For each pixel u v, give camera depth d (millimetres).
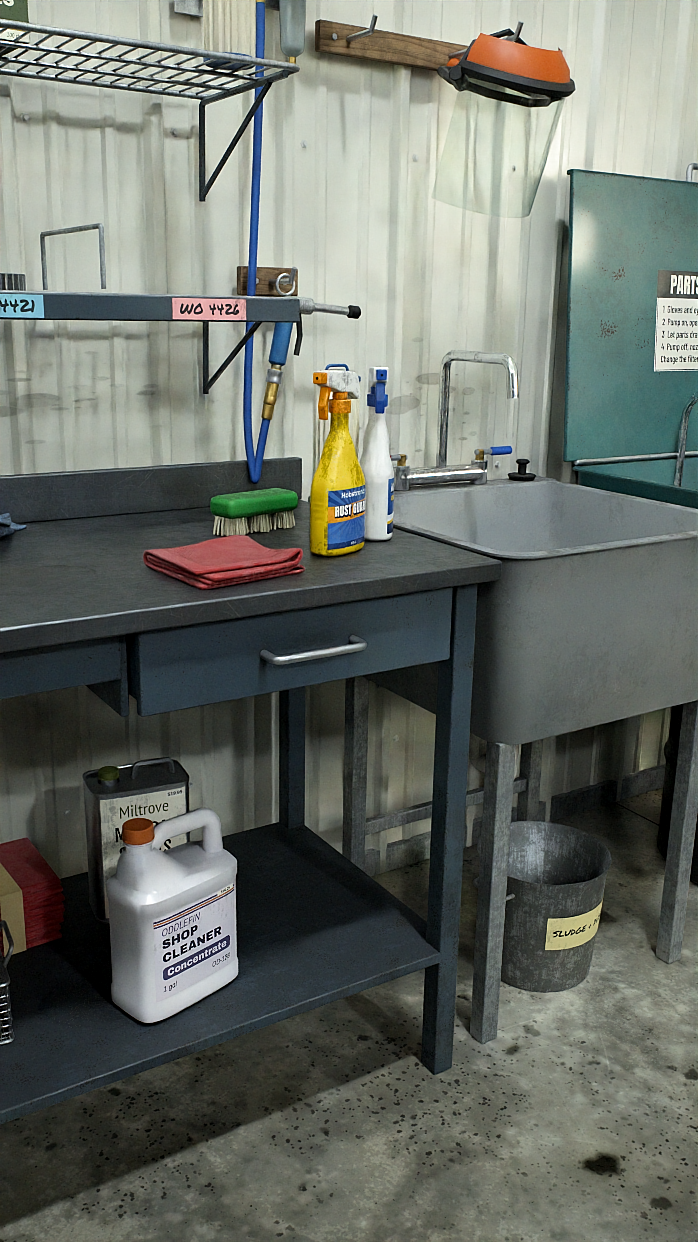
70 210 1799
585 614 1760
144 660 1353
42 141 1749
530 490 2323
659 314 2439
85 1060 1511
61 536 1714
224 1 1559
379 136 2068
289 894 1949
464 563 1582
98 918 1852
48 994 1654
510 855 2238
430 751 2524
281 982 1695
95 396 1897
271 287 1985
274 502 1768
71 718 2021
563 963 2059
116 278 1863
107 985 1679
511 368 1997
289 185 1974
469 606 1631
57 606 1317
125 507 1899
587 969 2118
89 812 1820
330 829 2420
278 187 1976
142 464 1974
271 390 1972
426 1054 1858
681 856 2110
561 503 2335
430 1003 1825
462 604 1623
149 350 1927
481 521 2266
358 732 2169
